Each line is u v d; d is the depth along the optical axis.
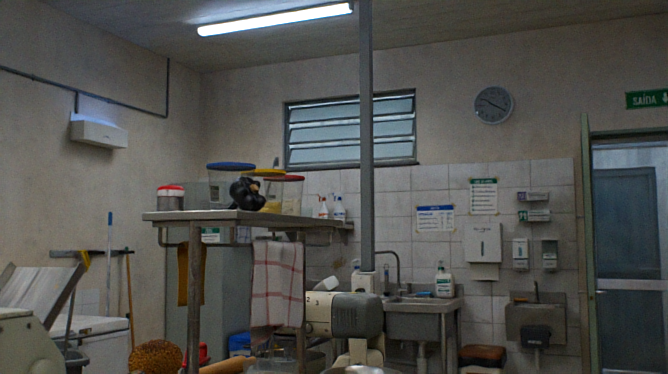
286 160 5.395
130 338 4.741
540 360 4.278
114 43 4.706
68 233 4.212
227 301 4.990
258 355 2.224
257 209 1.413
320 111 5.337
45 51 4.091
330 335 2.067
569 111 4.470
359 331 2.019
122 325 3.591
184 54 5.201
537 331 4.067
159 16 4.338
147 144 5.018
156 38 4.799
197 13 4.283
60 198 4.160
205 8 4.193
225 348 4.935
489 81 4.713
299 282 1.594
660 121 4.235
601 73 4.408
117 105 4.709
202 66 5.551
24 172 3.899
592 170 4.316
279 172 1.685
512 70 4.653
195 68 5.613
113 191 4.632
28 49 3.965
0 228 3.723
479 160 4.690
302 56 5.263
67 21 4.279
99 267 4.468
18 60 3.891
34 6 4.023
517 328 4.164
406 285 4.799
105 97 4.568
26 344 1.160
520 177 4.555
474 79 4.759
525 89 4.604
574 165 4.425
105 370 3.455
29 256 3.909
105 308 4.508
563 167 4.445
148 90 5.056
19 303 1.311
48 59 4.112
